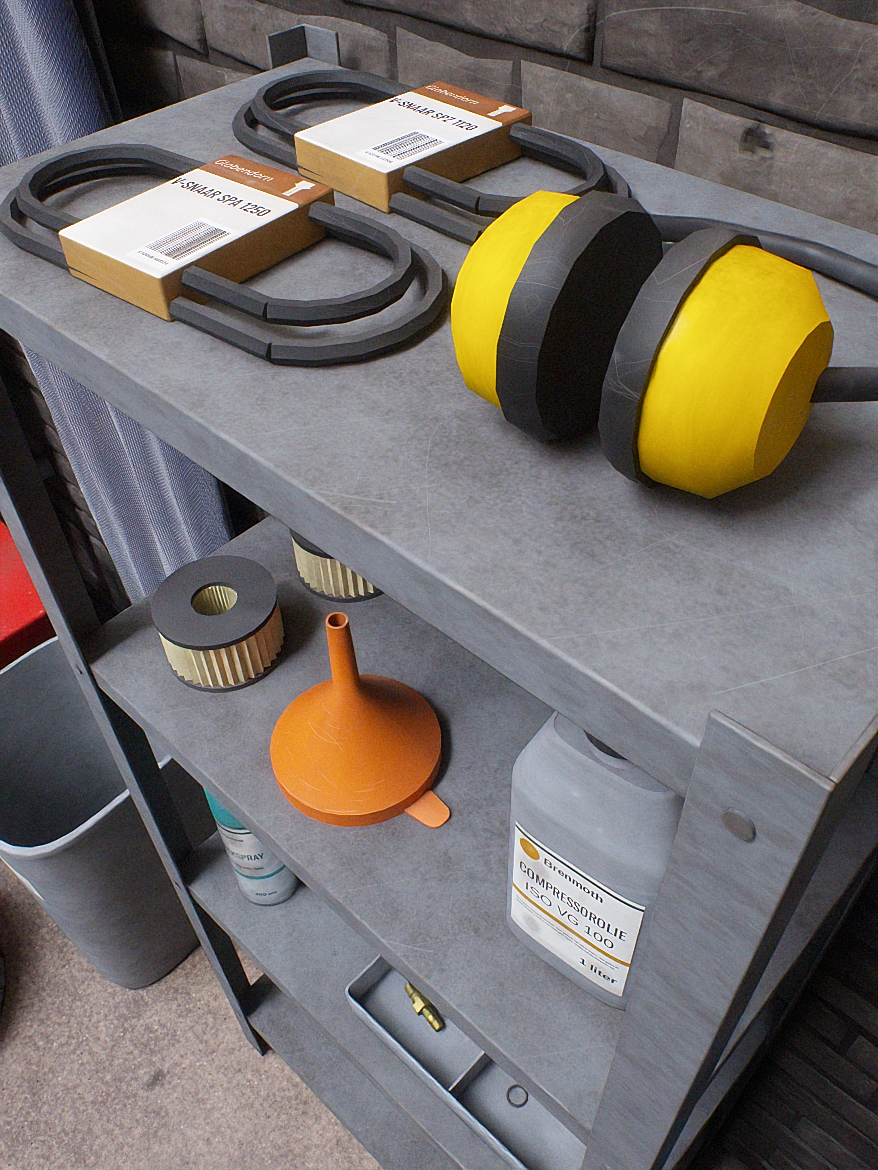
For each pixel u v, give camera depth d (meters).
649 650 0.291
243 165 0.493
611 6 0.528
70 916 1.246
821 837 0.270
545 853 0.501
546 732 0.460
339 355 0.397
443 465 0.355
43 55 0.766
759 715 0.273
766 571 0.313
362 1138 1.173
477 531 0.330
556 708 0.309
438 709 0.727
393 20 0.642
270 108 0.604
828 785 0.234
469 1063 0.887
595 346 0.338
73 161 0.519
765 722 0.272
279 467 0.357
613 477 0.347
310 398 0.387
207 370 0.403
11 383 1.623
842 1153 1.051
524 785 0.481
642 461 0.311
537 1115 0.854
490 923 0.610
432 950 0.599
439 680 0.746
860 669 0.284
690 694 0.279
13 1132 1.313
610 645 0.293
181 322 0.431
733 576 0.312
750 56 0.489
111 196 0.527
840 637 0.292
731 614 0.300
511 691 0.737
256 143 0.551
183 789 1.253
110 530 1.482
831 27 0.456
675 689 0.281
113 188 0.534
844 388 0.314
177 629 0.718
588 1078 0.543
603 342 0.341
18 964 1.481
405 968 0.600
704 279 0.285
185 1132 1.310
